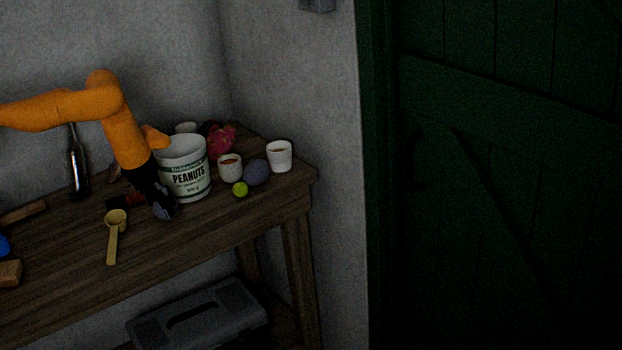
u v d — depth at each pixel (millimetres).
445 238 1155
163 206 1109
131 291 1115
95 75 929
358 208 1257
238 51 1463
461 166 1008
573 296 893
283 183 1278
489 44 867
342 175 1262
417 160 1143
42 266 1056
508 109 859
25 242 1142
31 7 1153
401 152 1181
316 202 1414
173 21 1413
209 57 1524
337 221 1360
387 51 1026
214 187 1290
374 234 1250
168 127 1524
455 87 943
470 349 1214
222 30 1498
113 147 1000
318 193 1387
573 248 862
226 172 1271
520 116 843
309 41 1169
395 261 1297
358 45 1046
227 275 1865
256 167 1249
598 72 708
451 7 904
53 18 1200
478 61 902
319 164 1330
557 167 813
